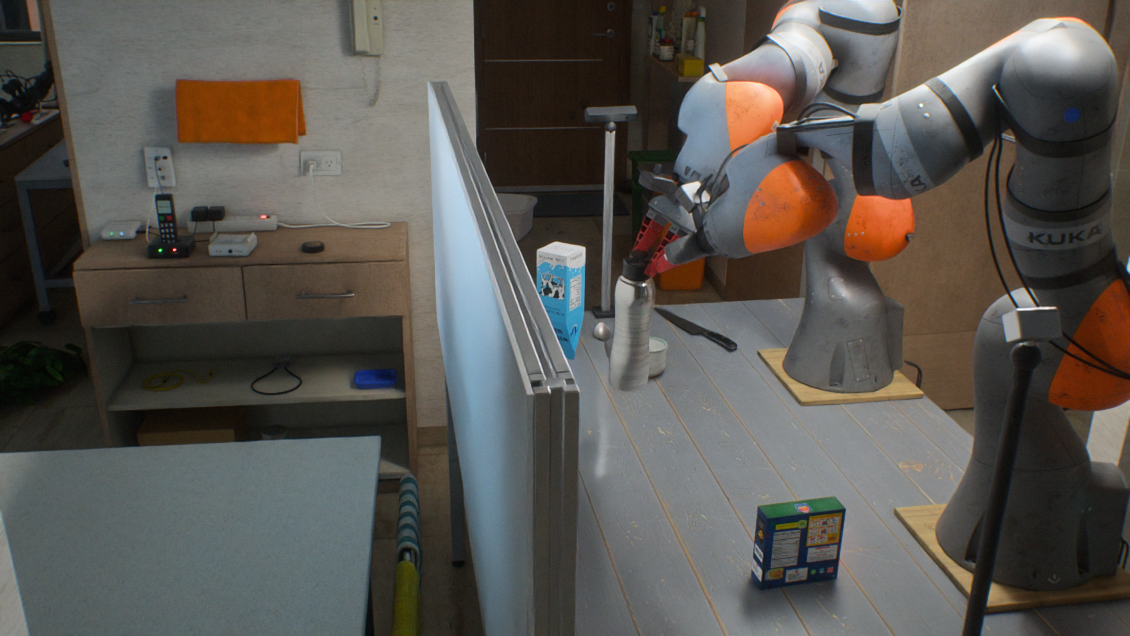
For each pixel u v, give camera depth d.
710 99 1.717
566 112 6.468
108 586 1.538
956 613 1.531
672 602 1.550
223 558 1.606
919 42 3.225
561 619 0.951
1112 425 2.044
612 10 6.266
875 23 1.874
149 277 2.817
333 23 2.959
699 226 1.634
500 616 1.226
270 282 2.862
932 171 1.364
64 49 2.901
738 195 1.484
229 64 2.968
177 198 3.093
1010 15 3.248
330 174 3.112
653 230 1.811
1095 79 1.223
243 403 3.022
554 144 6.535
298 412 3.390
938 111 1.348
